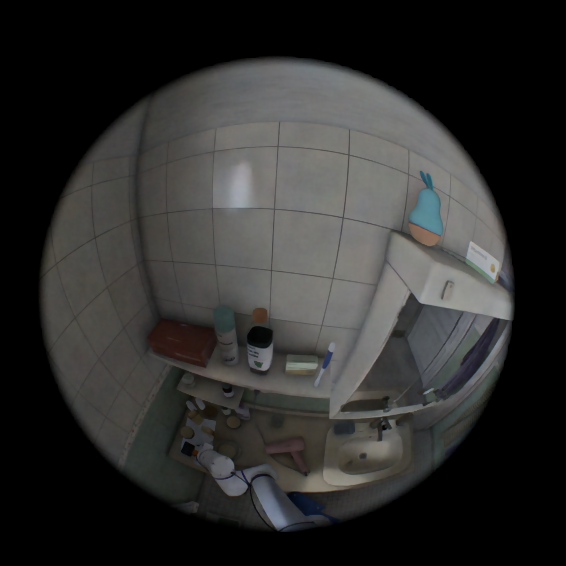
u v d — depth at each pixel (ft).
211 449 1.777
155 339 1.691
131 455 0.991
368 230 1.217
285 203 1.230
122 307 1.423
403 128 0.677
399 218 1.104
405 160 0.835
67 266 0.652
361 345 1.582
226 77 0.593
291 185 1.152
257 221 1.332
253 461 2.020
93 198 0.748
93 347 0.980
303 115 0.838
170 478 1.547
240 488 1.254
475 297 0.635
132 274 1.536
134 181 1.177
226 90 0.706
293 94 0.721
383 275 1.304
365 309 1.569
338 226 1.251
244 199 1.253
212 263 1.580
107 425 0.857
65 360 0.577
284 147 0.999
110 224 1.073
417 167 0.829
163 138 0.976
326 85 0.607
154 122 0.842
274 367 1.844
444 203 0.896
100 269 1.068
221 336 1.597
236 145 1.020
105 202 0.914
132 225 1.381
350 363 1.783
